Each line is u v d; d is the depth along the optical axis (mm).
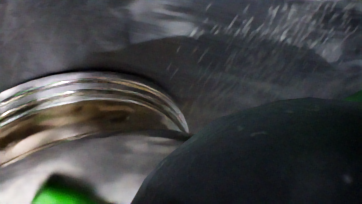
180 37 258
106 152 219
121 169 214
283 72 281
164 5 248
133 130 230
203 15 255
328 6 267
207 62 268
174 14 252
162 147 222
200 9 253
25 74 251
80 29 246
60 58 251
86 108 254
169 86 270
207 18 256
